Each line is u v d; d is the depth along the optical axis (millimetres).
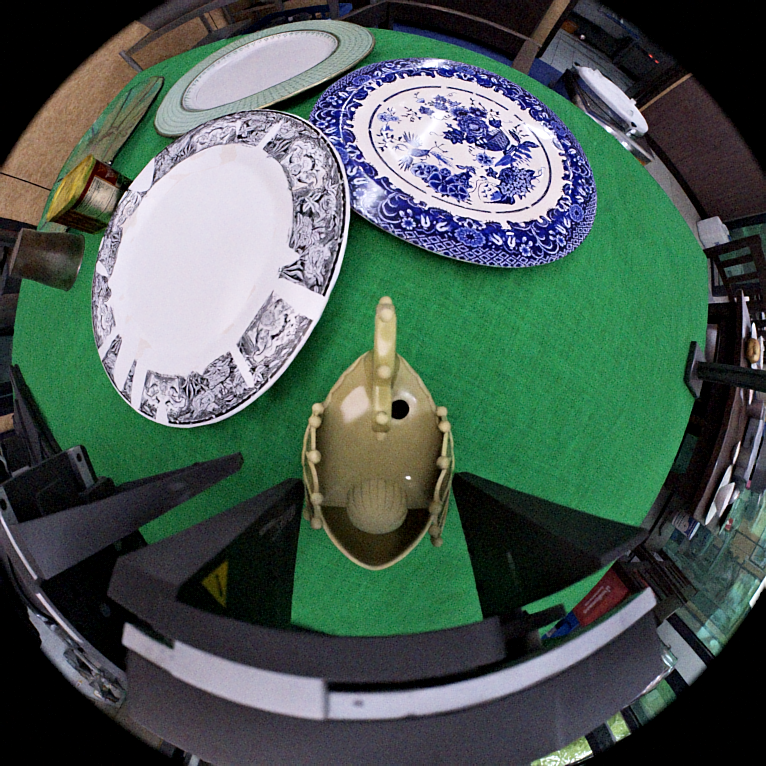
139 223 142
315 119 128
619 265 166
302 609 203
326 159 128
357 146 138
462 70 119
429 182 152
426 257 165
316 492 99
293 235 140
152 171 125
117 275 144
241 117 119
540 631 227
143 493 55
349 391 123
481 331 172
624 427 185
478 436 181
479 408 178
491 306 170
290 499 99
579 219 141
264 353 147
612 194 156
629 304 170
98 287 138
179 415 152
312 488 101
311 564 194
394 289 168
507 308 170
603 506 196
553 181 145
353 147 137
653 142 662
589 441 185
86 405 172
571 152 132
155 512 57
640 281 167
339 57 115
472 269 167
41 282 101
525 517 59
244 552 53
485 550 80
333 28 101
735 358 232
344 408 123
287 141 127
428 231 142
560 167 140
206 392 151
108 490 66
